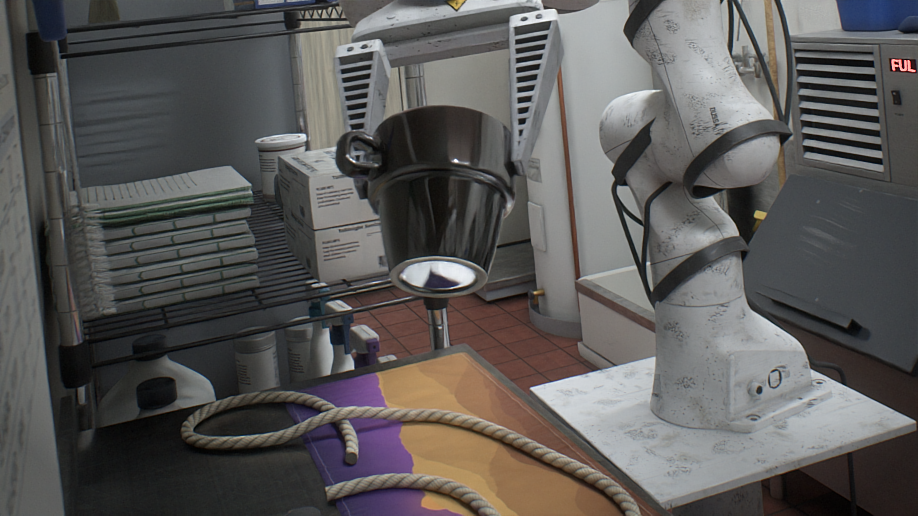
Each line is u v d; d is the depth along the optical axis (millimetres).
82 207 607
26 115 1170
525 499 813
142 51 1845
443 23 627
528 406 994
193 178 1320
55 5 597
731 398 1156
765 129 1111
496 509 802
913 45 2148
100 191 1288
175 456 955
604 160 3639
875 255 2138
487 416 979
